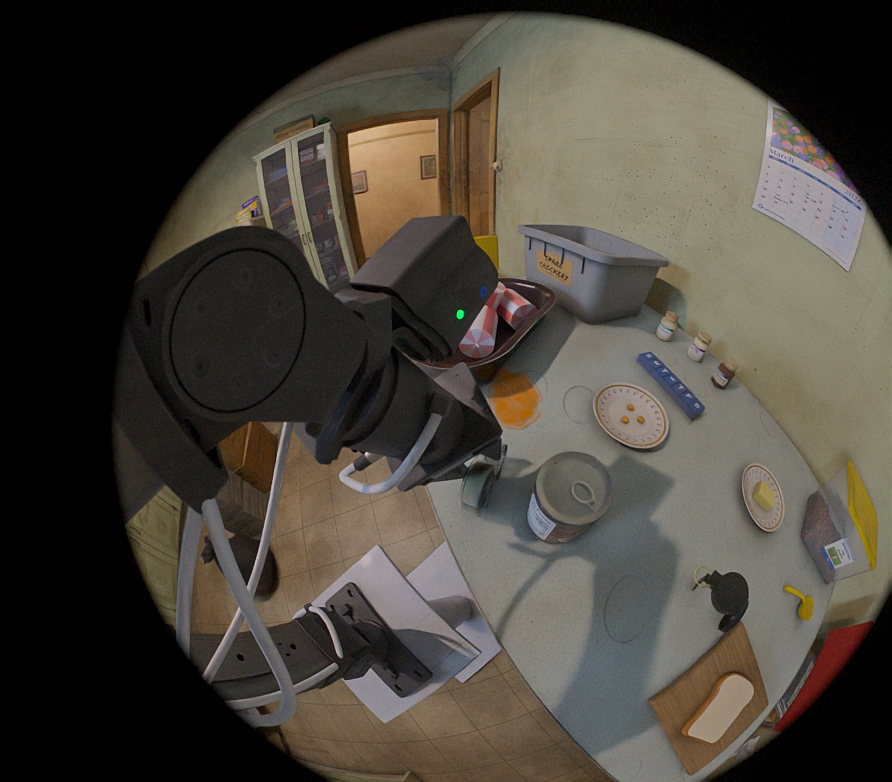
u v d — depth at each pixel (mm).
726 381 457
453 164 1485
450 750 306
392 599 268
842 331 191
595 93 311
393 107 739
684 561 258
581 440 378
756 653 132
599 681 167
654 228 578
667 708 114
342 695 384
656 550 272
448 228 92
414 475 187
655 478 339
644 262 460
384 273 89
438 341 119
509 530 291
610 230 736
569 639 206
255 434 908
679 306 653
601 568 262
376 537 906
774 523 259
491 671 603
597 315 569
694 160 304
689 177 359
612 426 385
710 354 575
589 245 709
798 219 167
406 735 325
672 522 295
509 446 367
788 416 416
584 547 279
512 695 534
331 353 62
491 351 470
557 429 389
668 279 641
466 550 272
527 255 648
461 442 188
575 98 381
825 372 274
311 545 817
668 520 297
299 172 678
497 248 1017
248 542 588
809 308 264
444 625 255
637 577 251
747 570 230
